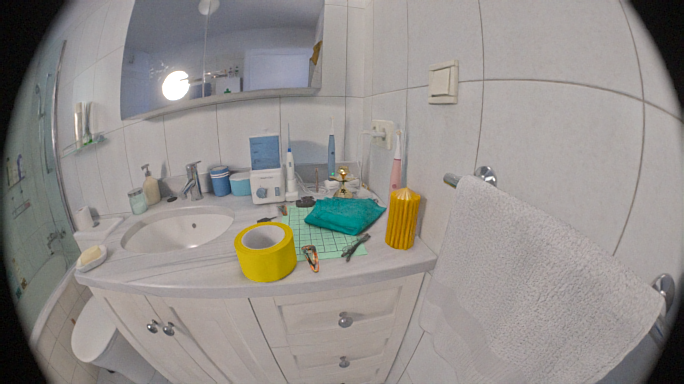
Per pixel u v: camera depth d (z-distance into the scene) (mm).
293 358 495
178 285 297
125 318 317
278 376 527
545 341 113
